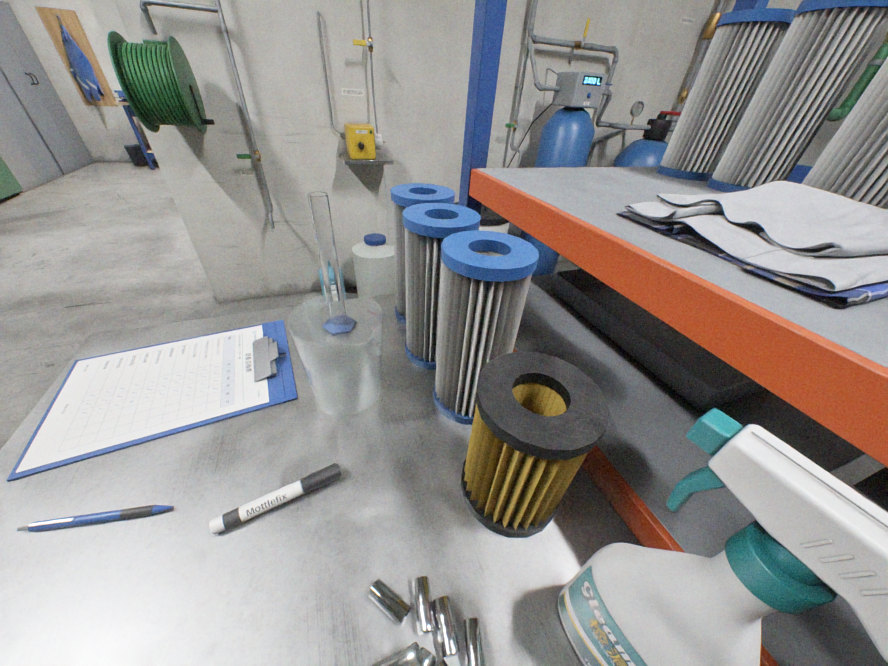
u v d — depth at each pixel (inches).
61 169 174.20
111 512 13.51
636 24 81.42
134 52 49.09
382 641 11.11
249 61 61.58
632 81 89.63
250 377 20.30
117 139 200.83
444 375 17.67
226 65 60.84
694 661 7.30
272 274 86.43
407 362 22.45
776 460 5.47
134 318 78.64
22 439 16.29
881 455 7.74
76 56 173.24
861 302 10.01
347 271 93.31
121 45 49.21
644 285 12.79
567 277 30.94
